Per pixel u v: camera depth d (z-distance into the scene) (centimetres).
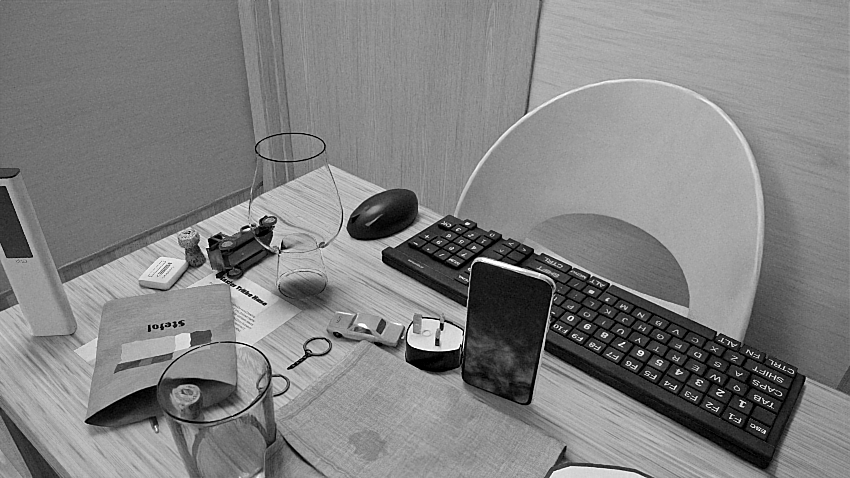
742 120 109.6
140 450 50.0
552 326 62.1
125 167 177.0
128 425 52.0
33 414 52.5
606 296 66.5
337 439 51.1
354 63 175.7
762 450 50.3
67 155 162.9
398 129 175.7
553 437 51.3
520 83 133.8
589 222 139.0
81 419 52.3
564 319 63.0
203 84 186.7
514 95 136.0
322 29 178.1
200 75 184.7
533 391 53.8
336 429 51.9
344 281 69.6
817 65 99.0
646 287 136.7
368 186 88.2
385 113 176.3
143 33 166.5
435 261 71.6
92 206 173.7
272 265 71.6
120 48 163.2
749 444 50.7
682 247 112.9
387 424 52.5
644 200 117.5
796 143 105.6
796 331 119.4
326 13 174.4
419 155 174.7
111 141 170.9
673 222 113.9
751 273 94.3
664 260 131.0
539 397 56.3
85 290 66.5
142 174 182.1
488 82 149.5
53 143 159.0
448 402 54.4
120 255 186.1
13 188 51.5
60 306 58.7
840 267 109.5
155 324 61.2
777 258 115.9
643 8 112.2
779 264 116.1
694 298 110.9
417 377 56.8
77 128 162.3
